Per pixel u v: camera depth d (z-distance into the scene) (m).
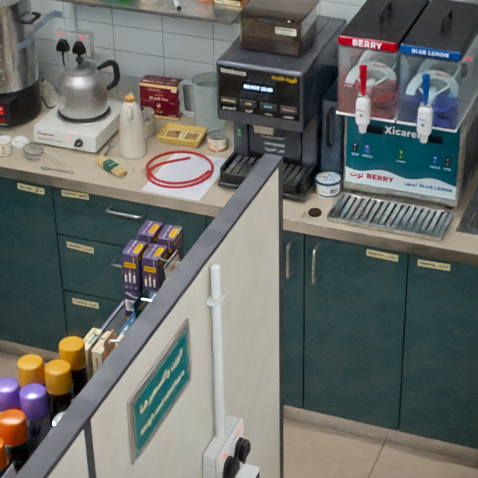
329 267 4.606
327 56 4.579
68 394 2.871
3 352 5.457
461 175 4.477
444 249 4.367
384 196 4.644
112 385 2.501
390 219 4.476
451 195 4.506
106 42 5.191
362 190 4.623
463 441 4.770
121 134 4.862
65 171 4.817
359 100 4.303
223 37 4.995
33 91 5.103
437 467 4.849
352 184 4.625
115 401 2.530
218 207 4.609
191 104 5.192
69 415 2.429
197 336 2.881
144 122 4.983
